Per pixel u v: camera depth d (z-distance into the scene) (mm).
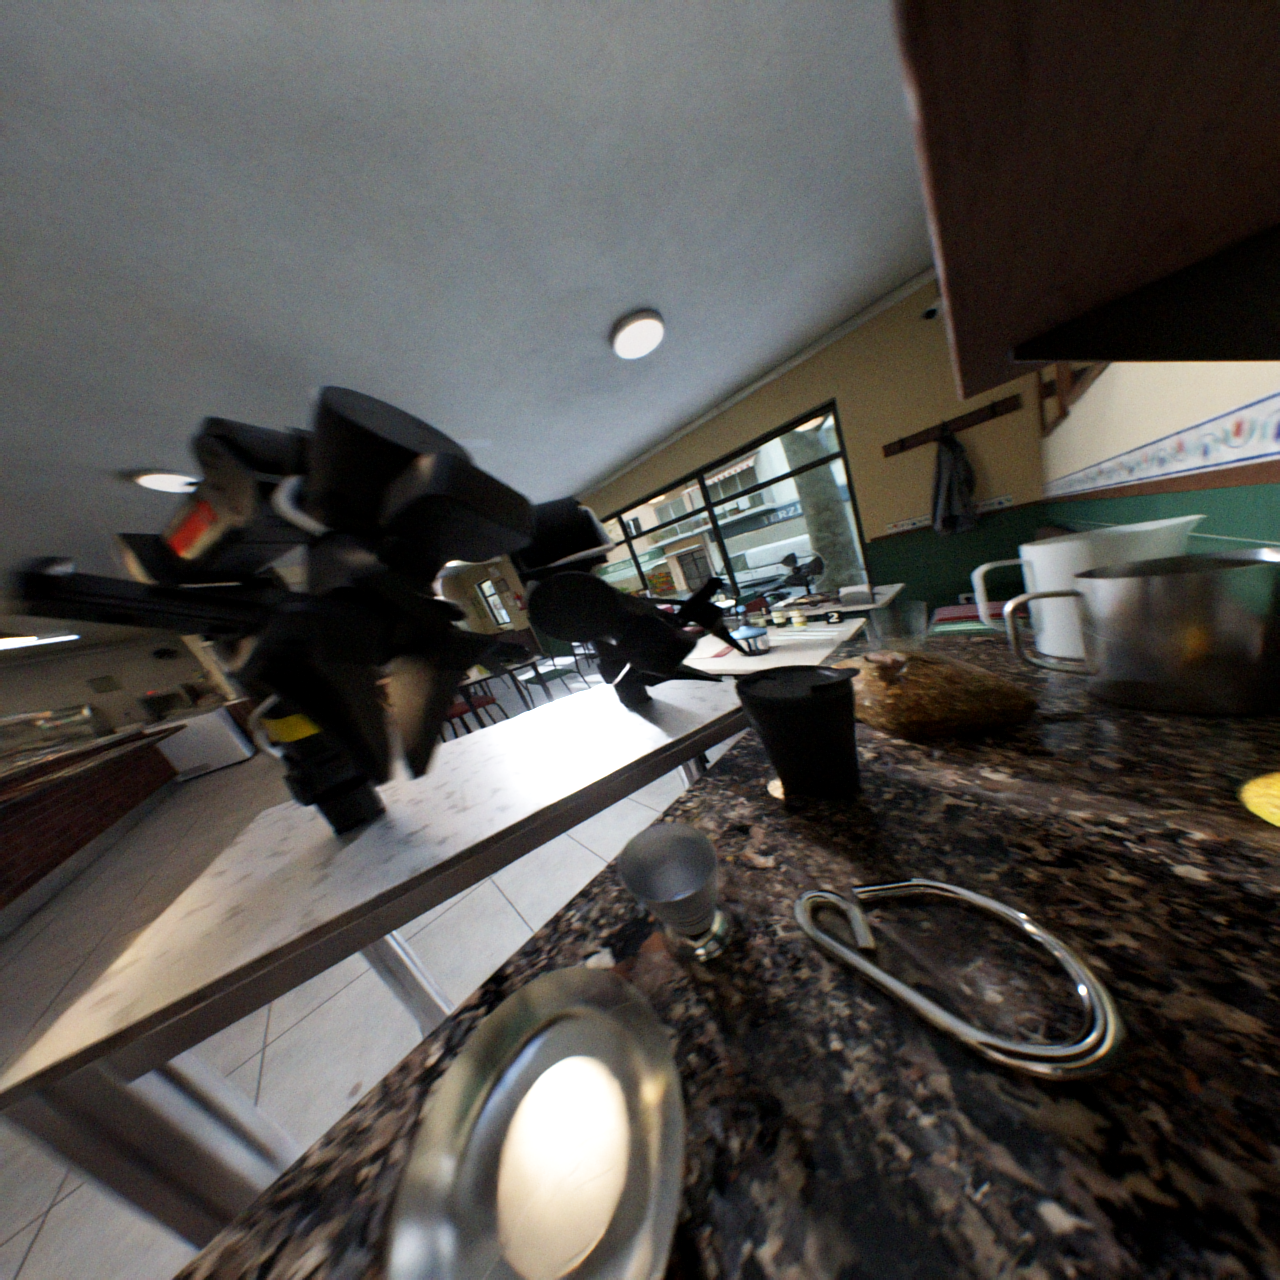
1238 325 268
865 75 1007
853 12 881
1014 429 1899
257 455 171
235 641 326
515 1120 138
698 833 206
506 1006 165
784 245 1497
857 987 158
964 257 204
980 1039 129
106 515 2327
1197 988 134
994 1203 101
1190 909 158
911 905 186
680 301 1666
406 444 143
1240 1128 104
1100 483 978
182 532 260
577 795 381
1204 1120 107
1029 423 1858
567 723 607
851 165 1240
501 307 1475
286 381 1594
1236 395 458
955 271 214
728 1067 142
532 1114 138
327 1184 136
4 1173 717
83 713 6095
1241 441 448
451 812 397
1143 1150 104
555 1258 107
